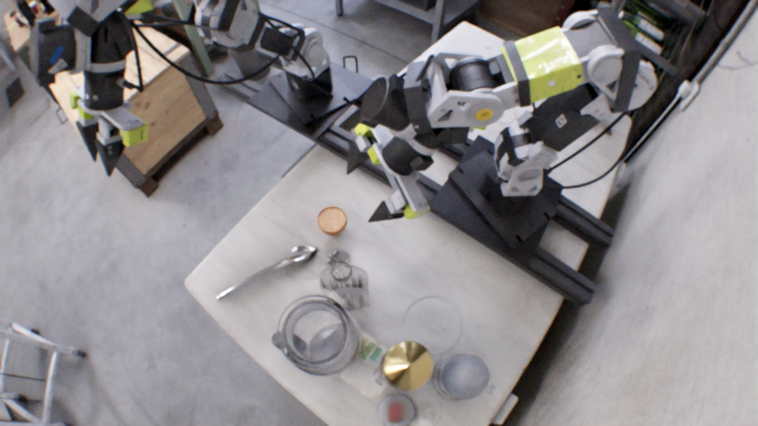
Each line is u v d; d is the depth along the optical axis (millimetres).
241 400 1259
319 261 620
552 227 647
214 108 1721
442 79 381
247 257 623
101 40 282
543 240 635
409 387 405
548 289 593
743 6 411
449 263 618
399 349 424
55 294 1416
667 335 349
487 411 504
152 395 1241
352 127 751
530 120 463
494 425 704
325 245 633
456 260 620
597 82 315
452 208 613
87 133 363
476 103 355
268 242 636
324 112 699
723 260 305
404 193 477
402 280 605
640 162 850
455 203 617
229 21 408
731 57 458
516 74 336
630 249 628
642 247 575
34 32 215
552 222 652
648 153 814
